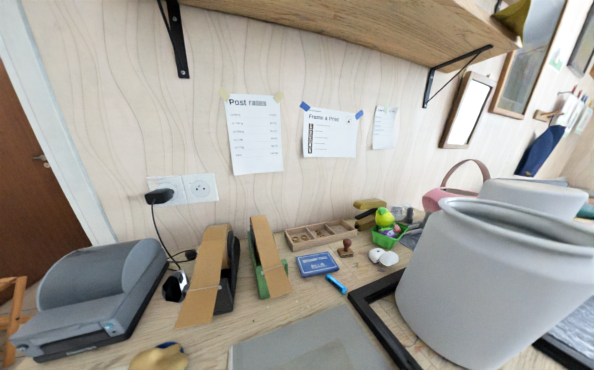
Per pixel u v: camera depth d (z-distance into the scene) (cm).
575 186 146.3
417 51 39.7
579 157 142.4
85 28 23.0
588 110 109.8
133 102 28.6
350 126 45.9
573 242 12.5
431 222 19.3
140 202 35.0
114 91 27.1
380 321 21.3
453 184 77.2
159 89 29.3
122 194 33.2
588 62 86.6
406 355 17.2
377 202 48.4
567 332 18.6
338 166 49.5
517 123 80.5
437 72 49.6
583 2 65.5
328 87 40.0
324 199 52.2
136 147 31.3
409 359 16.8
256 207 45.2
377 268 33.9
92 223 32.0
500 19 29.1
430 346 18.6
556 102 90.9
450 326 16.4
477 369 15.8
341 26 32.2
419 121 54.4
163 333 21.2
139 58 26.7
